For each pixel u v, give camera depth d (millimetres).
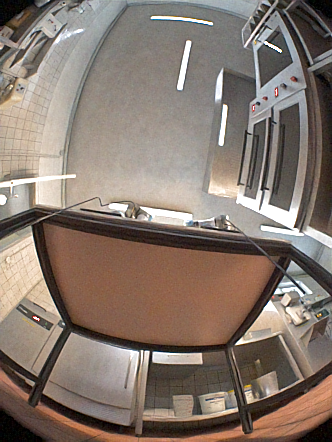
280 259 516
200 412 545
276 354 909
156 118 2239
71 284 572
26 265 1571
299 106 395
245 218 2753
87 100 2056
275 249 465
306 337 714
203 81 1987
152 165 2485
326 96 285
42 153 1678
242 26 1197
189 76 1958
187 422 421
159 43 1642
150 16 1201
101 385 465
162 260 520
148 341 698
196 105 2156
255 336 1072
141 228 453
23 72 526
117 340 681
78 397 300
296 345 732
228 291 570
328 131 355
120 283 556
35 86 892
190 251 510
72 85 1636
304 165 446
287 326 992
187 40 1601
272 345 987
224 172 1750
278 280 520
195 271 535
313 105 326
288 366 646
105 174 2519
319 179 398
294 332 884
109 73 1882
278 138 618
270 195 714
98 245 506
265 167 689
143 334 672
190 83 2011
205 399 525
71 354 615
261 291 580
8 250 1193
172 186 2590
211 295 574
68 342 704
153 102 2142
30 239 1700
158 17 1195
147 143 2373
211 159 1706
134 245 504
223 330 667
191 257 517
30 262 1678
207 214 2733
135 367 686
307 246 2984
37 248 474
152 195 2636
